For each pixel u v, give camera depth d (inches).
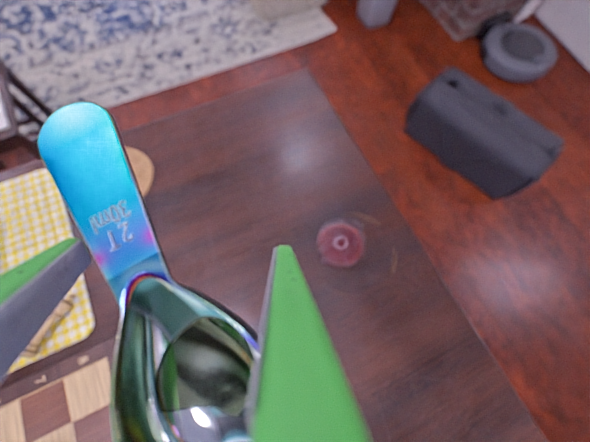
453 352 15.25
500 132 44.45
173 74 58.15
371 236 17.22
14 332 2.95
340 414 2.03
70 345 14.81
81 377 13.66
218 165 18.47
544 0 64.26
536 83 60.58
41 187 17.52
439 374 14.88
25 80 56.43
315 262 16.60
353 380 14.67
